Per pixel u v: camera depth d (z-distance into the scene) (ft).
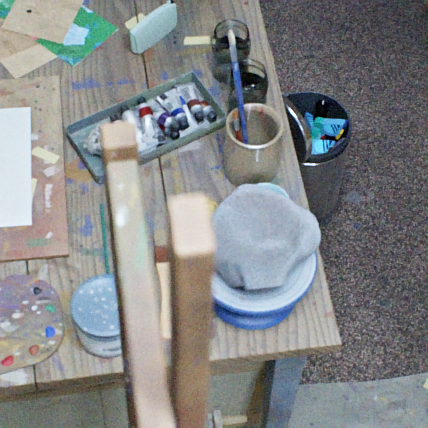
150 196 6.358
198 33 7.073
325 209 9.140
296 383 6.599
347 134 8.552
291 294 5.631
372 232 9.196
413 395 8.378
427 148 9.701
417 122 9.862
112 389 6.968
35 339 5.812
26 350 5.775
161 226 6.246
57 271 6.065
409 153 9.666
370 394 8.375
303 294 5.640
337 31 10.451
